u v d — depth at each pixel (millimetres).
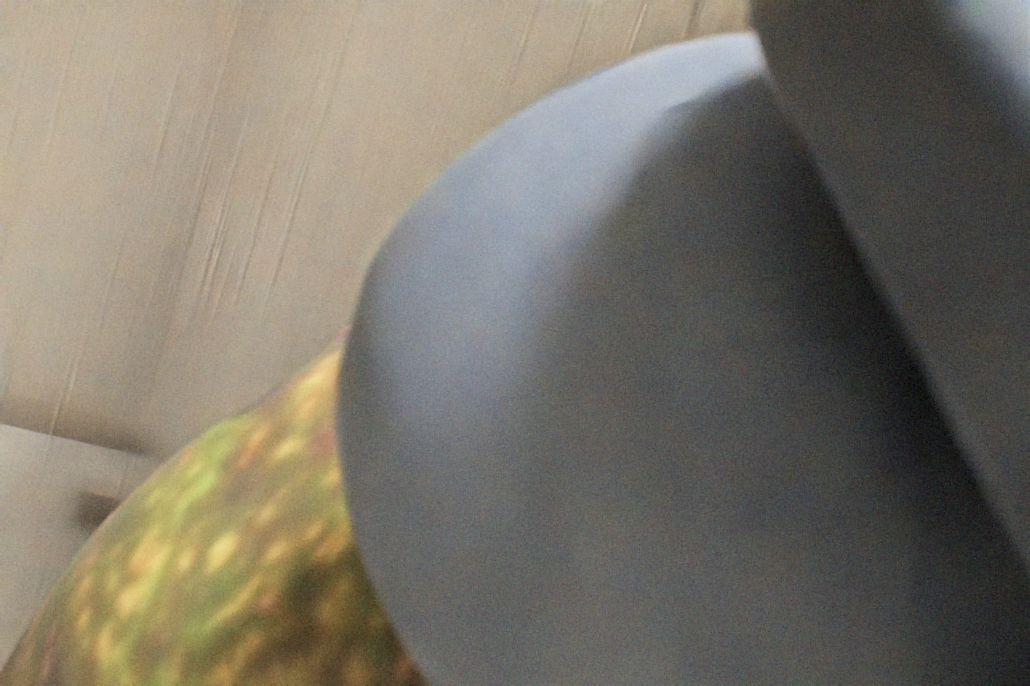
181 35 114
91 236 116
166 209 117
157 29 113
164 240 118
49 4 111
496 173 51
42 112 113
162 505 79
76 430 120
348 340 52
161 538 77
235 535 73
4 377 118
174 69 114
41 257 116
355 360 50
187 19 113
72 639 76
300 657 66
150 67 114
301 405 79
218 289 120
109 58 113
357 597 66
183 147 116
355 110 118
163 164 116
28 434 120
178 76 114
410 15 117
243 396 122
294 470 74
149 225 117
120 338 119
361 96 118
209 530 74
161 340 120
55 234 116
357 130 118
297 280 121
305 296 121
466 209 50
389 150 119
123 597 75
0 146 113
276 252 120
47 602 84
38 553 123
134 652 72
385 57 117
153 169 116
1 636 124
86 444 121
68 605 79
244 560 71
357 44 117
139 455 122
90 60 113
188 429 122
